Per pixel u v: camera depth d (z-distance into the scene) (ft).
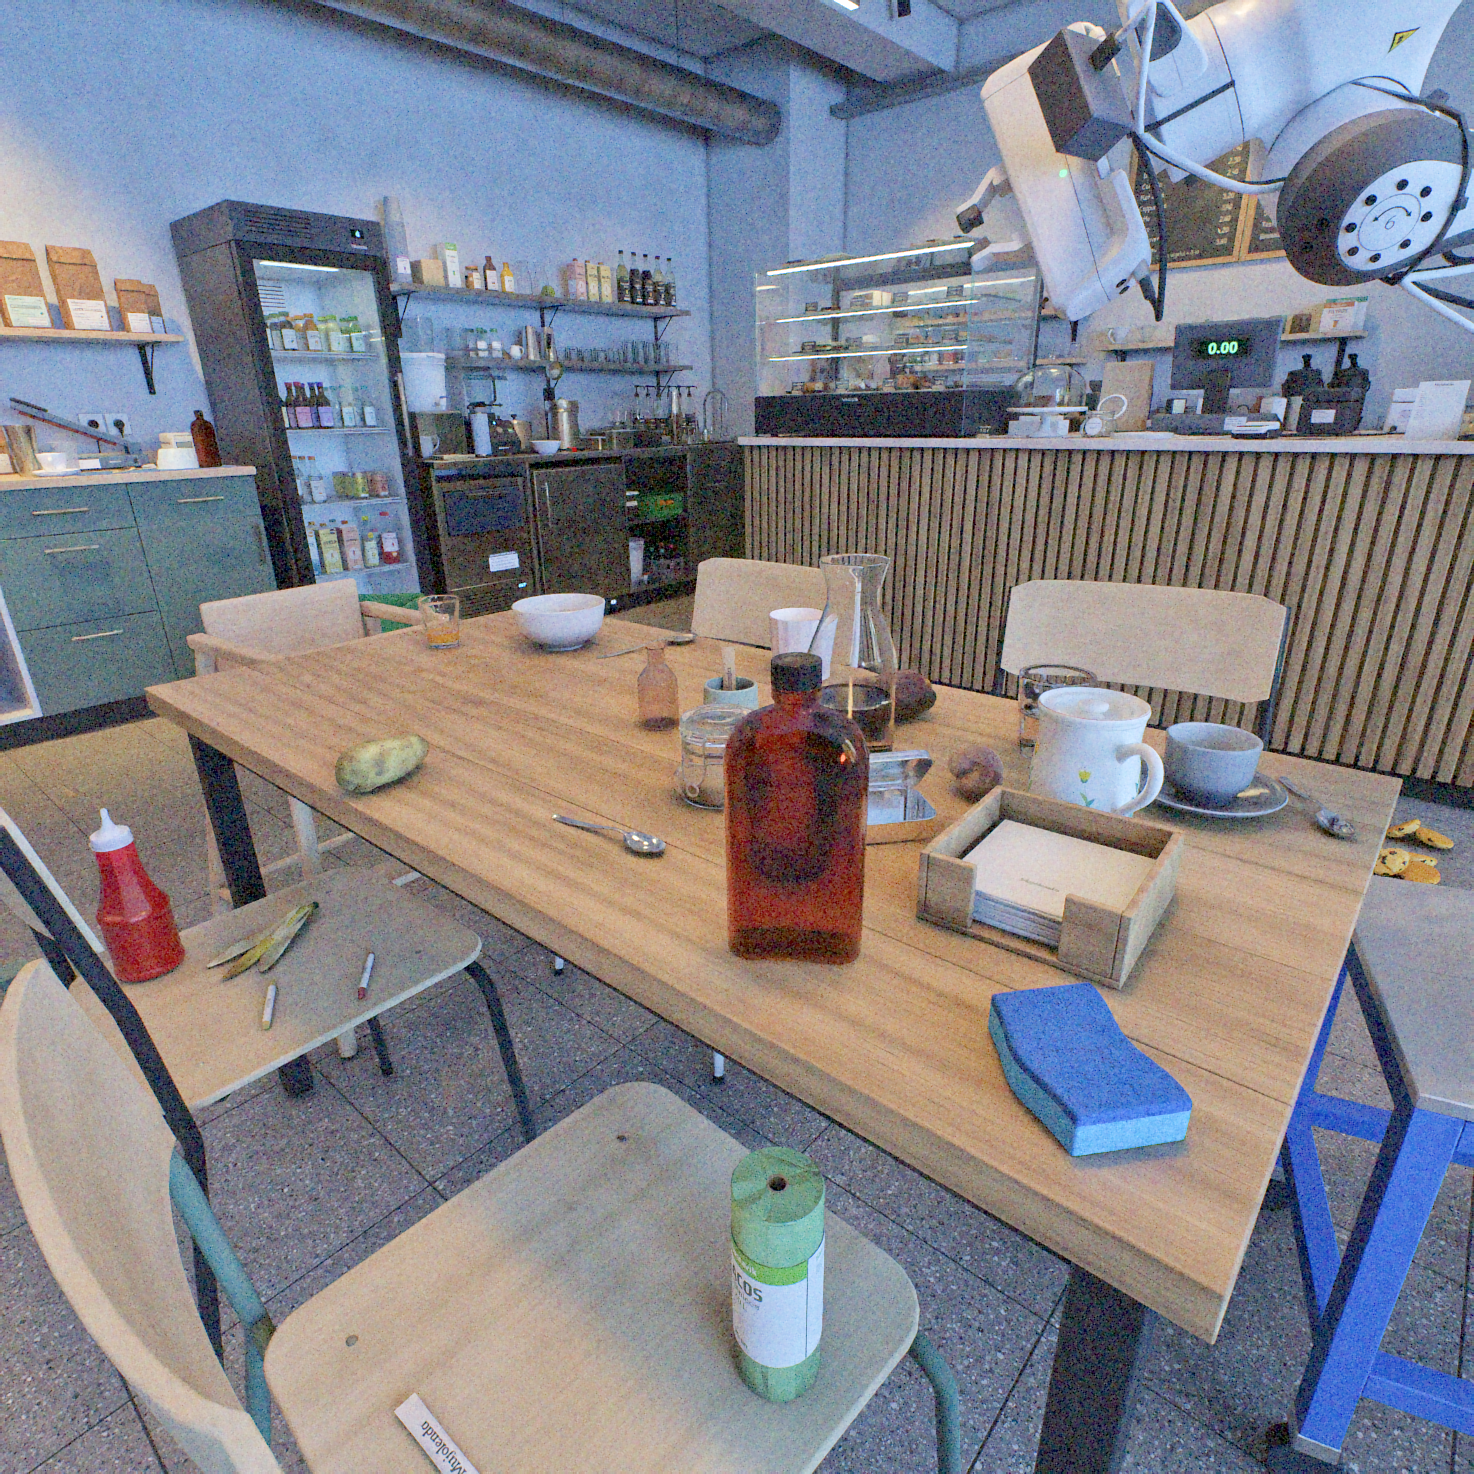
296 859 6.236
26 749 10.146
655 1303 2.174
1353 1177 4.223
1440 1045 2.542
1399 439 7.590
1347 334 13.160
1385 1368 2.749
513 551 14.406
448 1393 1.984
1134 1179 1.377
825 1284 2.212
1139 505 8.891
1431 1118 2.377
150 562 10.679
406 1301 2.192
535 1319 2.142
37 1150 1.185
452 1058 5.129
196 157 11.637
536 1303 2.180
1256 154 2.108
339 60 12.661
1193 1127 1.473
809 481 11.472
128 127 11.034
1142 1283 1.281
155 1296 1.283
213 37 11.483
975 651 10.669
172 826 8.141
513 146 14.972
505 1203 2.458
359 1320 2.148
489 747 3.220
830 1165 4.351
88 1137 1.460
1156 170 2.082
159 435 11.710
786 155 17.041
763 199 17.652
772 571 5.493
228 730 3.453
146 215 11.374
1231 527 8.403
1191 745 2.521
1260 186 1.942
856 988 1.843
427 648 4.608
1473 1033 2.587
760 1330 1.872
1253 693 4.356
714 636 5.815
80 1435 3.262
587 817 2.647
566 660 4.330
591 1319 2.139
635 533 18.391
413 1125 4.651
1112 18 14.540
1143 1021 1.727
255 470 11.273
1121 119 1.870
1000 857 2.147
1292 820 2.535
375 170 13.374
